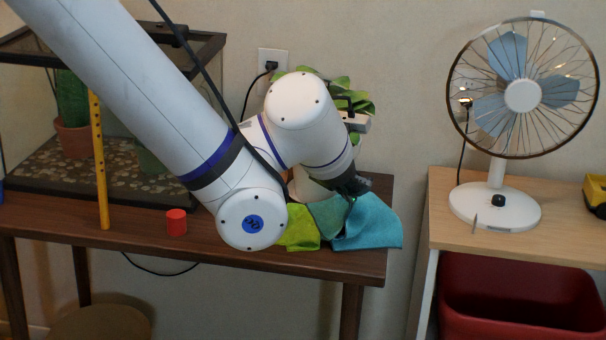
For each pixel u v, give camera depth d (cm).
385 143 161.2
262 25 153.2
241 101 162.2
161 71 82.6
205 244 130.7
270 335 192.2
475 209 136.1
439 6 145.4
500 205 135.5
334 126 104.6
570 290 159.7
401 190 166.0
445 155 160.2
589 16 141.6
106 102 83.0
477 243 128.9
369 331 186.2
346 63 154.1
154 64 82.0
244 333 193.4
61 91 145.0
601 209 138.3
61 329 175.9
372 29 149.8
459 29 146.9
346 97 117.1
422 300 136.1
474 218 130.4
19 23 162.2
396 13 147.5
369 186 121.9
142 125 83.7
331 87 147.8
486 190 141.8
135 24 81.9
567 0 140.9
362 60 153.2
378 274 125.1
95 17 77.4
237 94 161.5
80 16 76.6
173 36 137.5
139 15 156.7
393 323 183.8
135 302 194.6
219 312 191.4
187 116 84.6
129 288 192.6
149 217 138.2
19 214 136.5
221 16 153.8
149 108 82.4
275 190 91.6
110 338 185.6
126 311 181.9
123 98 81.5
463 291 165.4
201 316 193.1
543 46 145.7
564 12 142.0
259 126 104.2
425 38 148.9
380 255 130.6
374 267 127.0
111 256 188.6
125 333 184.4
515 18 120.3
